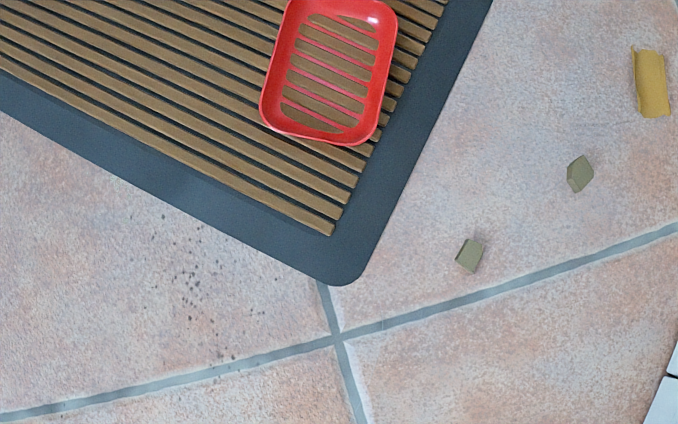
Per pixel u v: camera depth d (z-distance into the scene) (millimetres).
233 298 377
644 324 384
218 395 367
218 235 382
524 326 381
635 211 395
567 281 386
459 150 397
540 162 398
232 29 392
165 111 382
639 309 385
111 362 367
